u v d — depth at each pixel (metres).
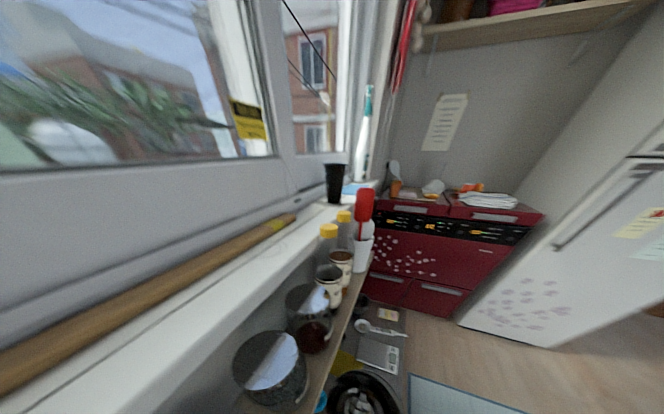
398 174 1.309
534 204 1.033
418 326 1.518
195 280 0.196
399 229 1.119
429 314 1.544
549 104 0.983
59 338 0.122
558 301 1.067
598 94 0.855
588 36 0.827
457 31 0.819
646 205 0.702
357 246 0.514
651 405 1.092
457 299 1.331
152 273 0.183
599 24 0.773
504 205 0.887
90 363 0.121
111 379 0.113
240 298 0.174
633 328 1.550
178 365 0.125
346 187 0.645
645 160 0.635
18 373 0.108
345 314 0.453
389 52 0.585
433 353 1.322
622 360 1.315
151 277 0.183
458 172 1.301
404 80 1.031
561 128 1.022
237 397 0.299
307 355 0.363
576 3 0.686
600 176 0.735
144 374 0.116
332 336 0.400
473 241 1.019
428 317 1.600
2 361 0.109
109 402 0.104
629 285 0.895
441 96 1.089
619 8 0.686
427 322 1.554
